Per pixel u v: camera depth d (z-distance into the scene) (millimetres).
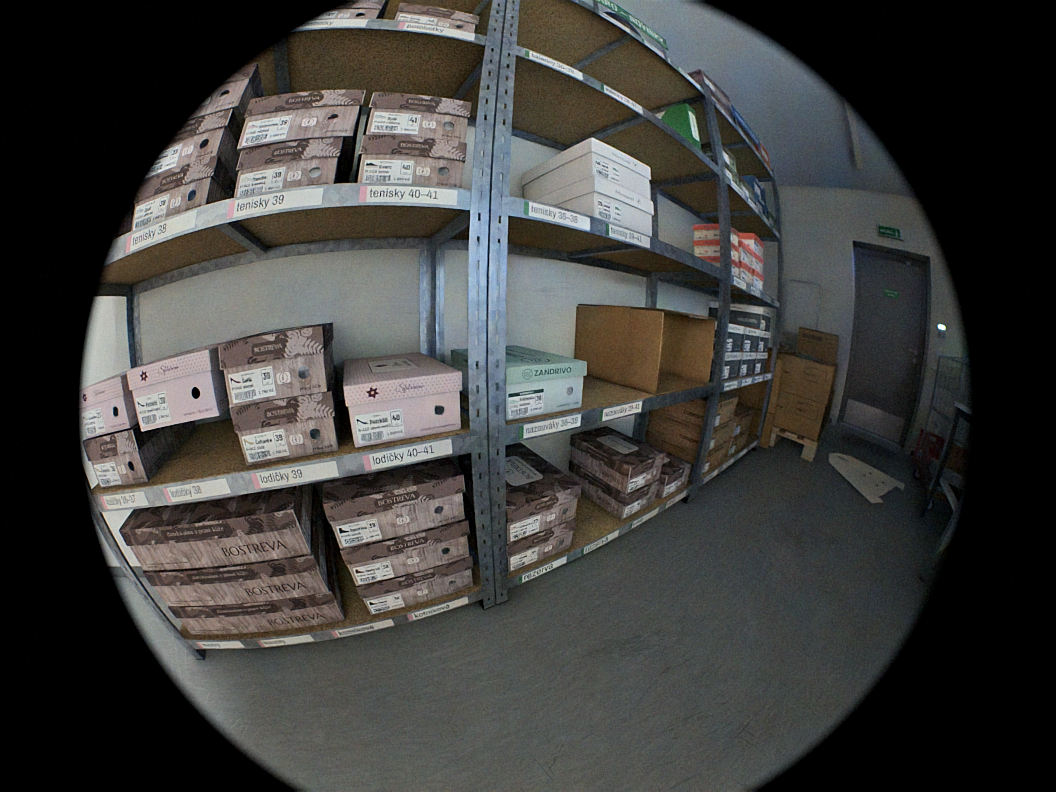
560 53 641
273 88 277
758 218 1195
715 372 1125
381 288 776
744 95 1010
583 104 610
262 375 387
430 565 665
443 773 297
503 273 546
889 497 968
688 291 1506
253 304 586
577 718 452
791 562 810
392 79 430
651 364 885
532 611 781
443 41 319
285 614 483
